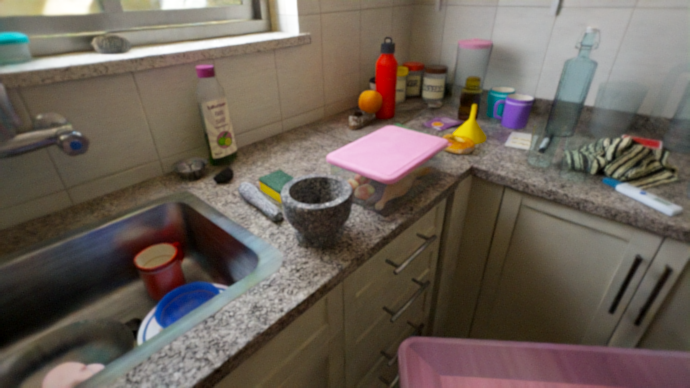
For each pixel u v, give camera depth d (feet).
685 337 2.684
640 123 3.782
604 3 3.658
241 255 2.346
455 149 3.337
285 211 2.118
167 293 2.557
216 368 1.540
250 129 3.616
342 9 4.010
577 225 2.866
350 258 2.124
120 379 1.505
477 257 3.595
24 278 2.209
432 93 4.764
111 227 2.481
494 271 3.525
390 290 2.862
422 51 5.129
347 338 2.565
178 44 3.104
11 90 2.245
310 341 2.201
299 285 1.940
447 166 3.157
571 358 1.918
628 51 3.675
